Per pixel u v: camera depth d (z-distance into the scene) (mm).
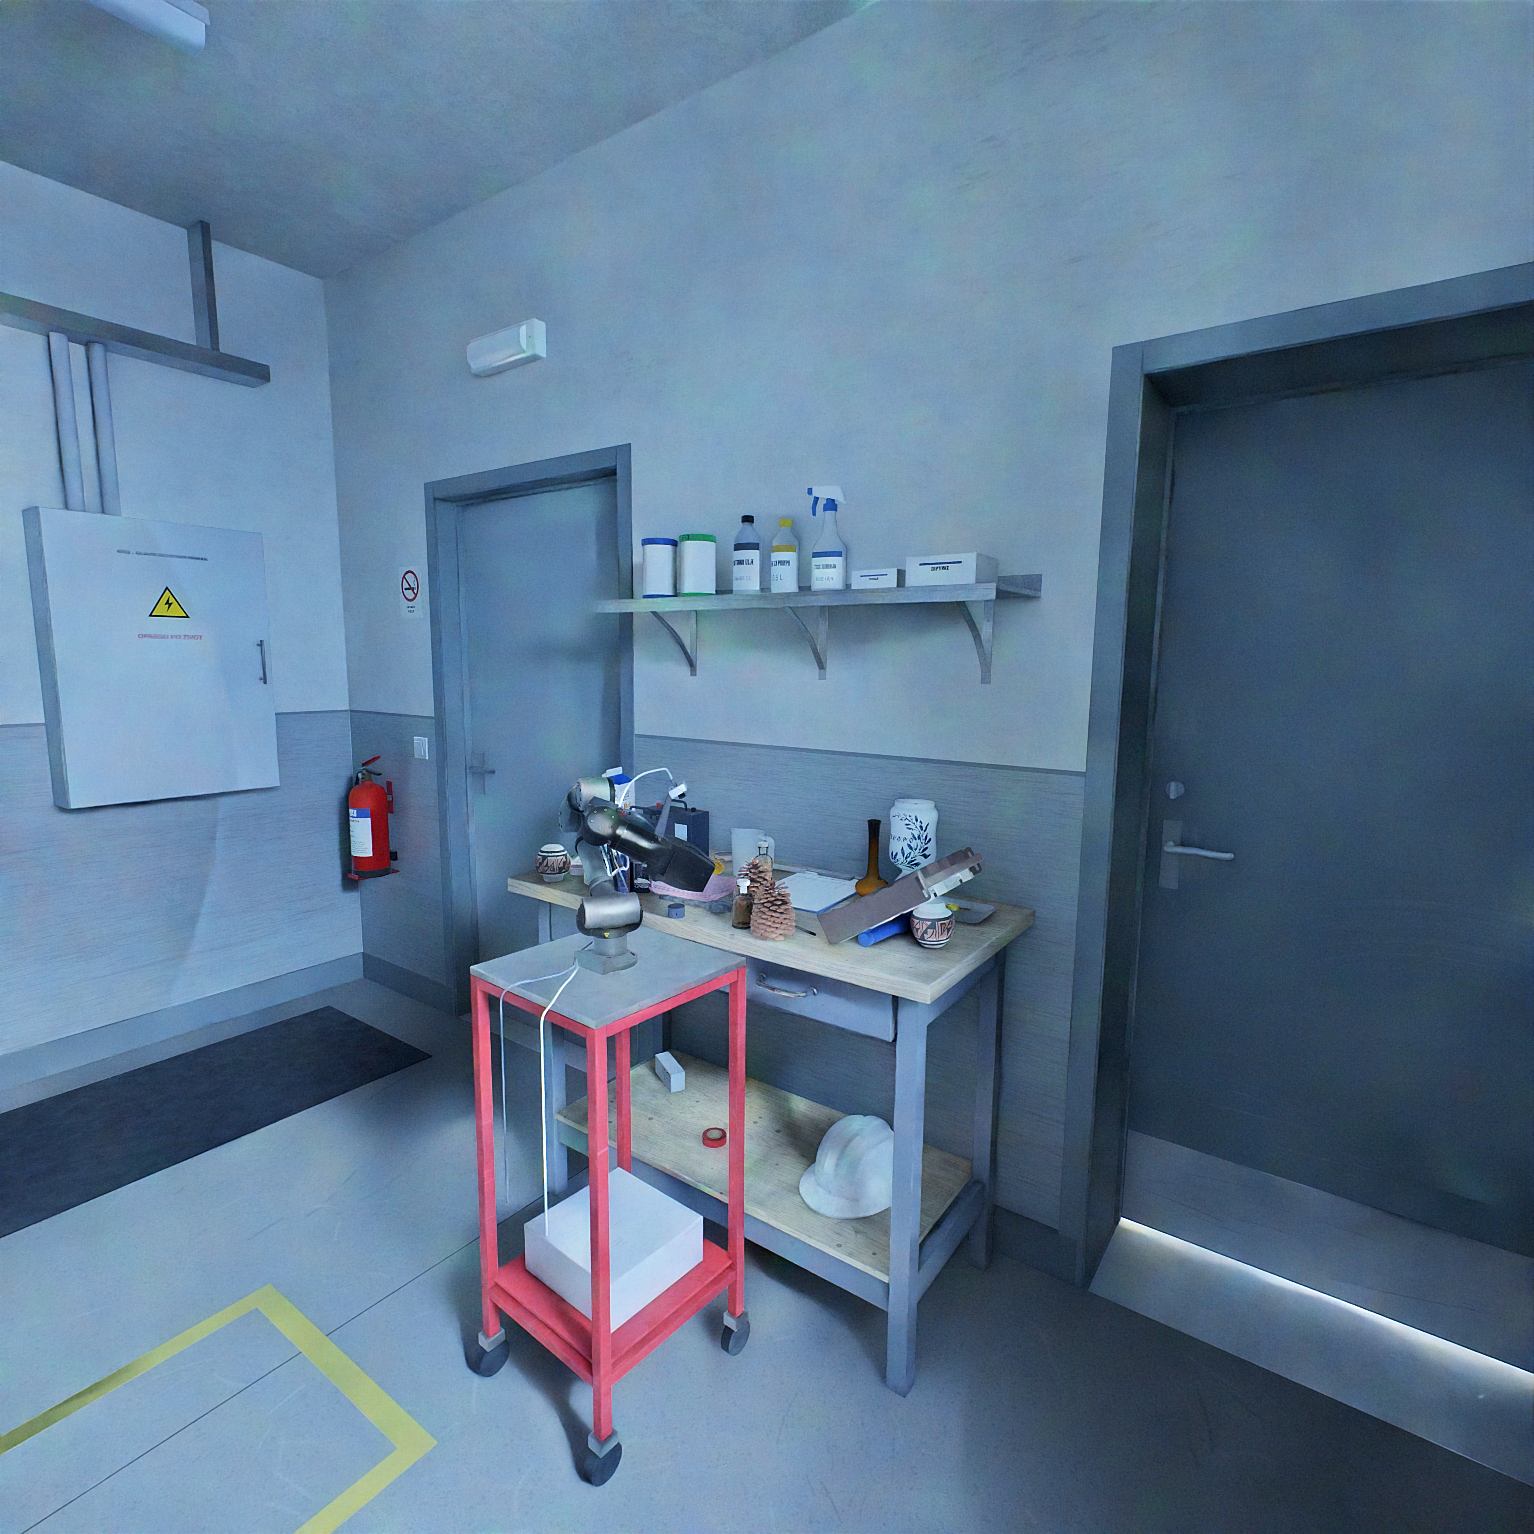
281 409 3357
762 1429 1613
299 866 3565
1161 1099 2131
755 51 2122
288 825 3514
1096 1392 1703
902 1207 1638
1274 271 1566
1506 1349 1776
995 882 2007
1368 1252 1902
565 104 2333
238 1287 1962
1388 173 1459
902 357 2011
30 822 2835
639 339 2488
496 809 3310
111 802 2870
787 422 2217
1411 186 1443
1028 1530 1434
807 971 1645
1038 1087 1997
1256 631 1905
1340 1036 1891
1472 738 1705
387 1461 1544
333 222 2986
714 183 2276
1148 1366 1767
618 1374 1506
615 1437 1505
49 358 2776
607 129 2440
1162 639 2020
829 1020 1692
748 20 2021
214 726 3105
